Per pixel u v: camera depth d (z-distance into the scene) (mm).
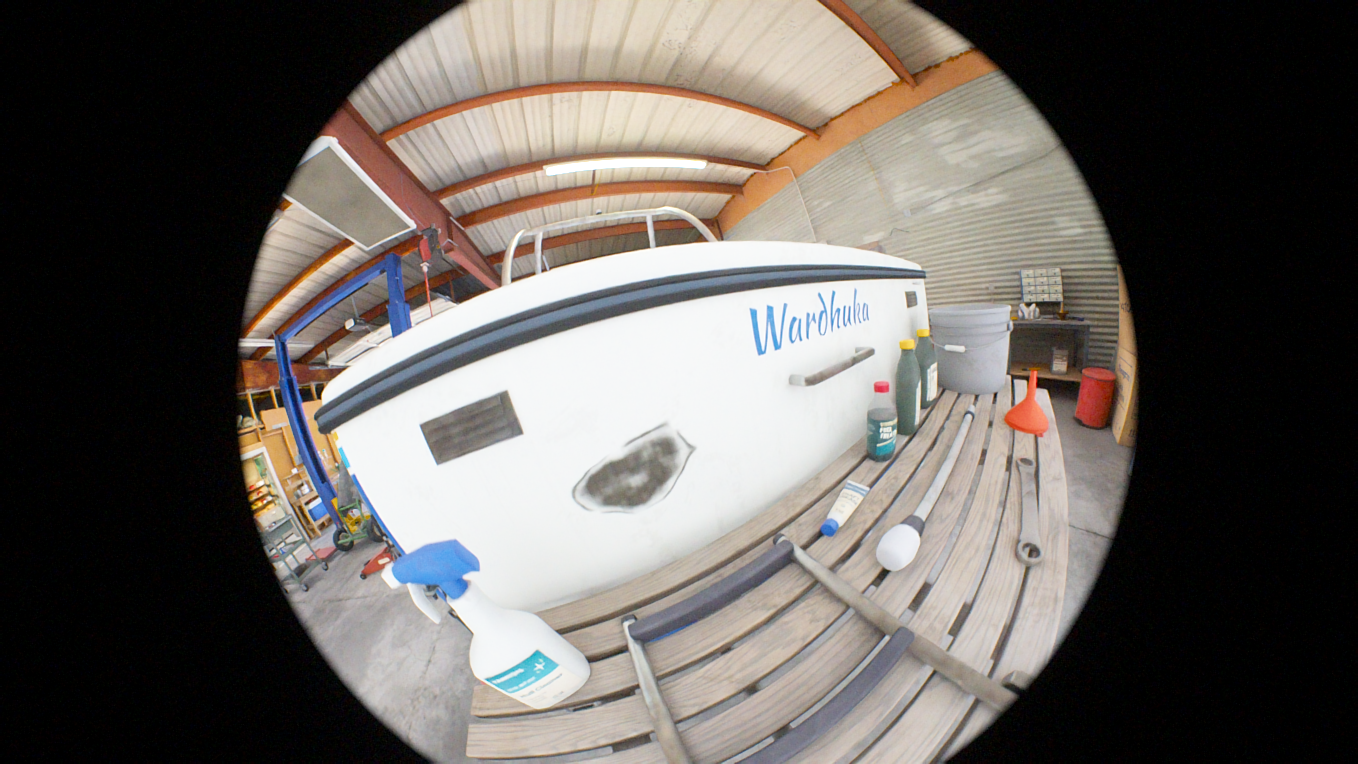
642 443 347
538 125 1494
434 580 107
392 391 186
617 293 294
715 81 1415
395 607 655
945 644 308
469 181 1757
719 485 410
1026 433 252
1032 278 829
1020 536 125
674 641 223
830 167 2415
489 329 236
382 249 1737
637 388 335
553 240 4103
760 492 453
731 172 3570
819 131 2194
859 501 353
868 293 543
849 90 1315
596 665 193
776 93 1577
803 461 493
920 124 1097
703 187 3804
